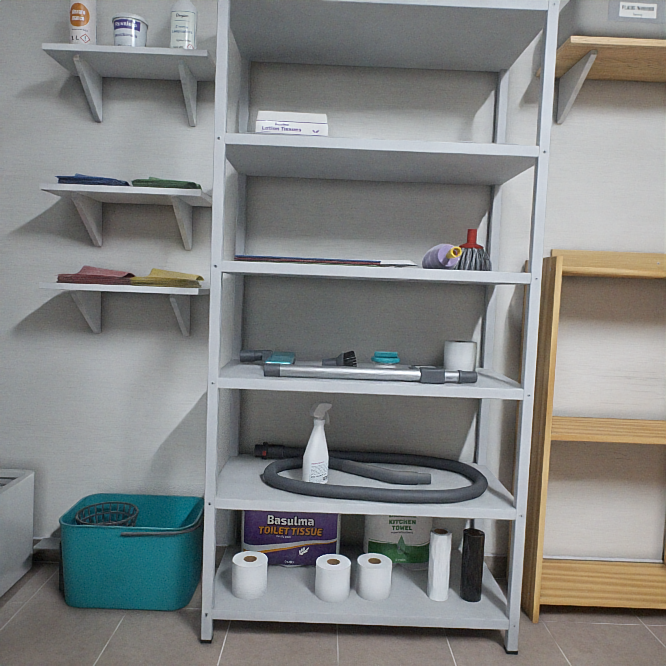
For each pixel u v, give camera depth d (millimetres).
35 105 1962
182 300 1899
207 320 2014
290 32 1713
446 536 1706
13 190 1981
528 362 1581
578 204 1992
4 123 1965
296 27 1679
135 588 1772
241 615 1628
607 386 2035
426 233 1996
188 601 1820
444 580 1715
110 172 1978
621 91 1966
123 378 2026
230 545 2028
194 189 1747
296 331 2018
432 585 1723
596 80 1964
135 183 1769
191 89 1887
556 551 2075
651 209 1994
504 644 1662
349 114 1968
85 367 2023
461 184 1985
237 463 1927
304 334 2018
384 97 1965
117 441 2042
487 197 1989
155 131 1969
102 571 1766
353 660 1583
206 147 1973
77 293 1814
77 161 1975
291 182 1983
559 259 1721
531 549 1831
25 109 1962
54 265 1999
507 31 1650
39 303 2007
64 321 2012
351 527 2066
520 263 2005
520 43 1725
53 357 2020
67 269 2000
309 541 1877
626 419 2018
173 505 2017
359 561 1740
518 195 1989
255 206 1988
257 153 1636
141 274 2002
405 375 1620
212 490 1602
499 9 1525
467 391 1588
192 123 1948
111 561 1762
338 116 1968
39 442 2041
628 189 1989
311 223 1992
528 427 1593
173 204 1796
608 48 1712
